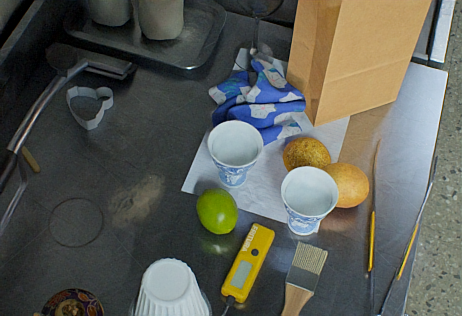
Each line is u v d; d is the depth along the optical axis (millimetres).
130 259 1022
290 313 976
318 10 1031
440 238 2104
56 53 1074
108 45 1225
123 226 1051
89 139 1137
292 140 1126
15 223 1045
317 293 1005
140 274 1009
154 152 1128
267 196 1091
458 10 2659
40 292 986
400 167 1134
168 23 1216
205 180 1102
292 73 1192
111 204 1071
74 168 1104
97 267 1012
